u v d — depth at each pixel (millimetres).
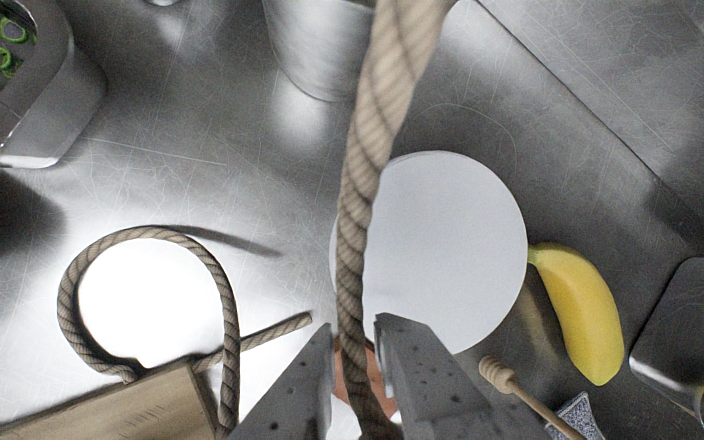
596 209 276
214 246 217
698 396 228
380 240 157
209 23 208
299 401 69
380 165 54
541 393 277
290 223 226
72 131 186
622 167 279
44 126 165
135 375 206
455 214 164
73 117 180
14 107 136
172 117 207
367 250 156
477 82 248
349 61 155
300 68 184
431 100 241
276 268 226
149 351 213
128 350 210
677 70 201
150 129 205
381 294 159
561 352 278
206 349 220
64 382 204
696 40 181
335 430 242
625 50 209
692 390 239
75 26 194
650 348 277
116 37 198
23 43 172
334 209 232
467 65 245
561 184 268
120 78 200
